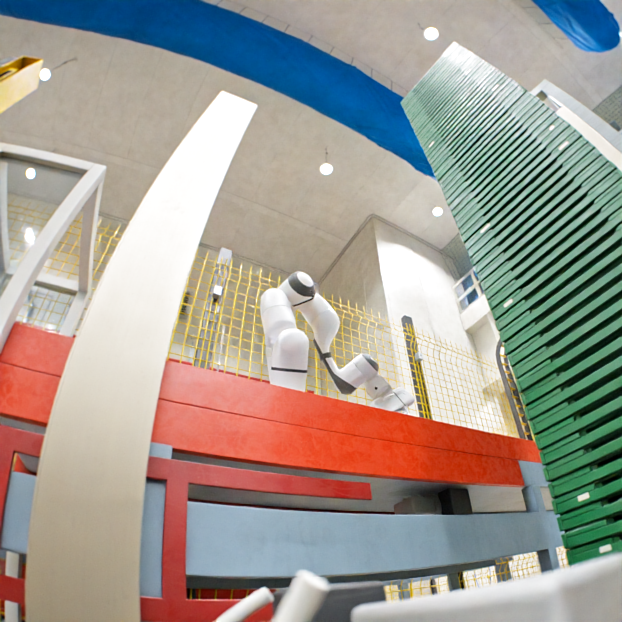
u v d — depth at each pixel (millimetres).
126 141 6117
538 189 752
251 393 787
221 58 4349
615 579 161
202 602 510
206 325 1380
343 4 4781
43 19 2240
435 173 1106
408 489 1162
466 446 1157
